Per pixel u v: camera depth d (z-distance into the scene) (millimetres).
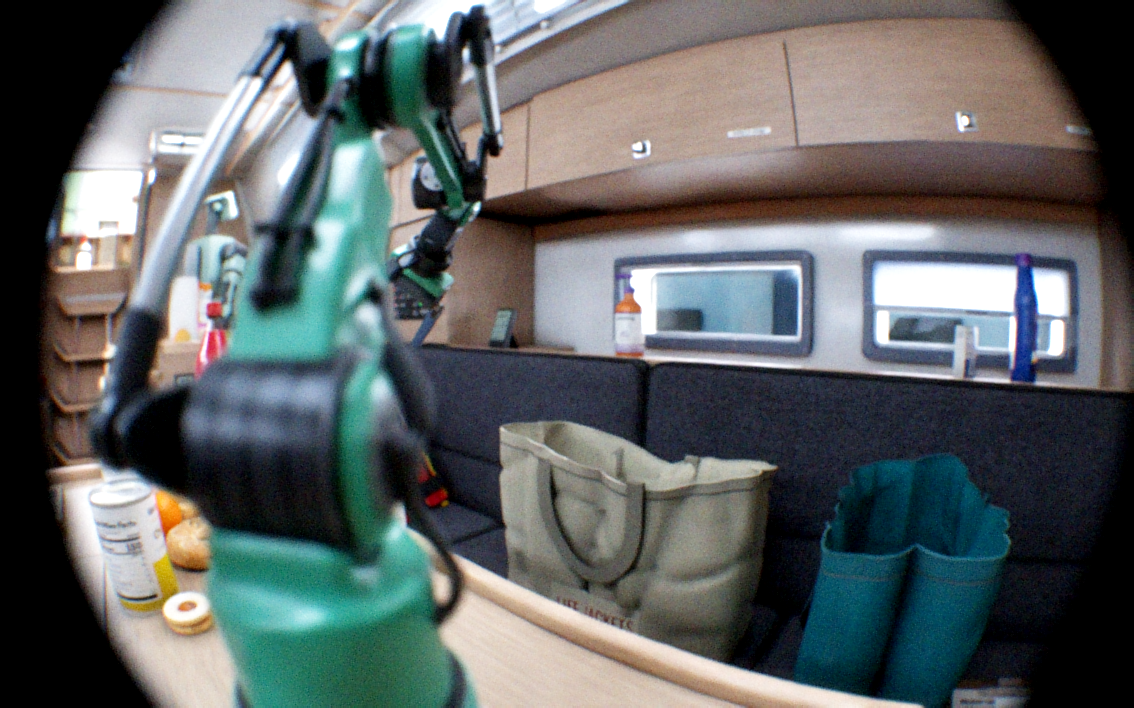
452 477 1391
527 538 767
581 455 899
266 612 111
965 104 597
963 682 450
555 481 691
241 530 118
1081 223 703
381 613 127
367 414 135
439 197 407
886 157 789
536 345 1780
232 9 933
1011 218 847
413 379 155
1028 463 546
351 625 118
